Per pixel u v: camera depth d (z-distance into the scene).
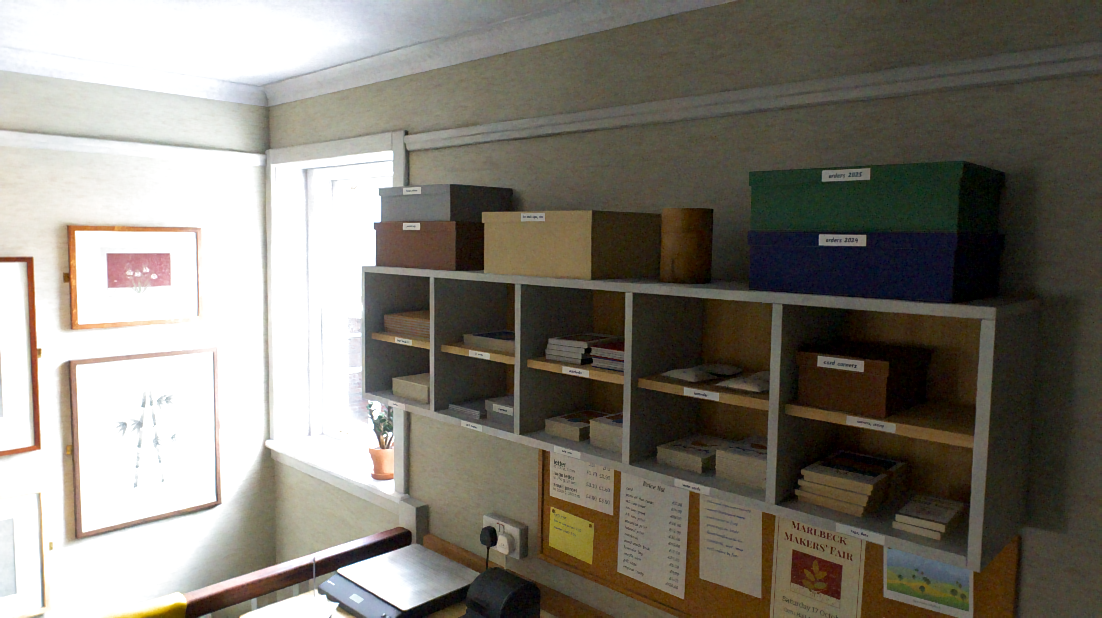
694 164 1.642
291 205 2.993
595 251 1.549
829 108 1.432
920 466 1.343
